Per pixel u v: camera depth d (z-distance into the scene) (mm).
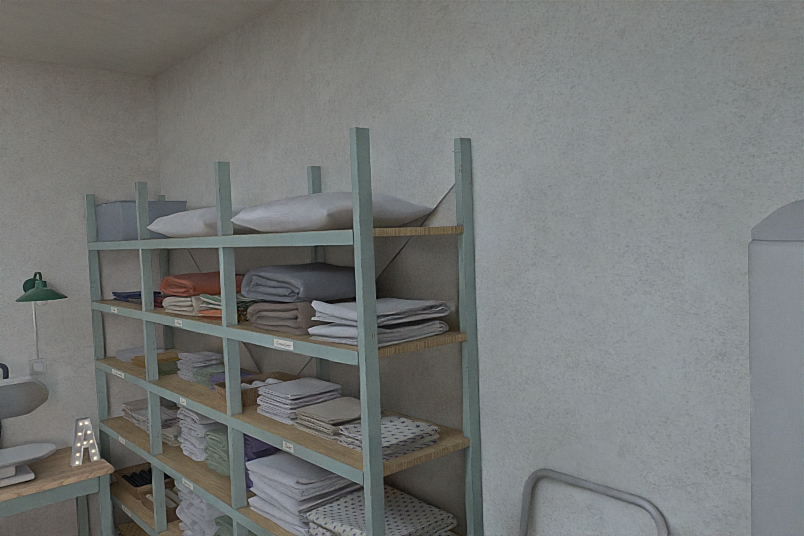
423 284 2131
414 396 2200
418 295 2153
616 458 1628
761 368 906
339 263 2485
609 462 1644
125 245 3034
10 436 3322
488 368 1936
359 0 2295
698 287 1445
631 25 1527
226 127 3129
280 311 2131
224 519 2611
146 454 2990
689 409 1478
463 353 1943
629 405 1591
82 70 3525
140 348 3612
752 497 971
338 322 1844
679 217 1468
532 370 1812
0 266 3284
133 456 3728
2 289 3291
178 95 3536
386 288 2278
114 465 3659
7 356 3309
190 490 2839
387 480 2341
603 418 1649
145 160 3752
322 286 2025
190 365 2876
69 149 3487
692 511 1487
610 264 1607
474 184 1934
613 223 1594
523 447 1853
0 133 3277
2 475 2935
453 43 1964
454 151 1916
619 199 1578
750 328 959
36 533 3405
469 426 1943
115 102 3639
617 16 1553
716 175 1401
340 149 2435
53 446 3111
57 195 3452
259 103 2874
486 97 1878
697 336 1453
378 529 1712
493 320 1910
